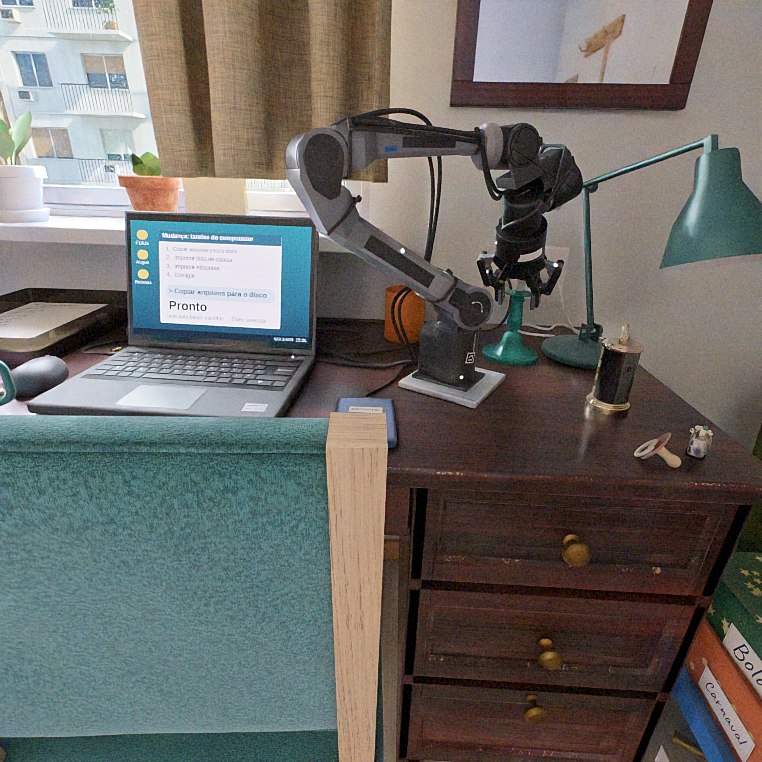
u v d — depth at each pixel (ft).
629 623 2.132
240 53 2.036
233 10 1.970
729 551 1.907
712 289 3.367
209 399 2.051
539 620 2.148
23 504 0.875
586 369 2.655
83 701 1.276
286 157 1.802
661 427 2.046
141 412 1.943
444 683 2.351
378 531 0.938
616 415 2.140
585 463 1.769
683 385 3.681
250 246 2.507
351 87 2.521
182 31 2.108
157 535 0.918
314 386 2.351
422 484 1.726
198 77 2.383
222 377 2.271
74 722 1.324
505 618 2.153
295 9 2.416
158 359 2.456
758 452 3.133
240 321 2.569
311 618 1.098
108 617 1.078
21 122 2.846
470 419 2.069
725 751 2.195
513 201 2.096
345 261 3.408
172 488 0.872
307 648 1.159
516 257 2.273
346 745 1.410
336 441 0.840
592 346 2.754
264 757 1.627
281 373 2.324
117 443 0.857
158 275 2.575
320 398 2.226
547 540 1.935
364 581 1.017
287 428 0.886
